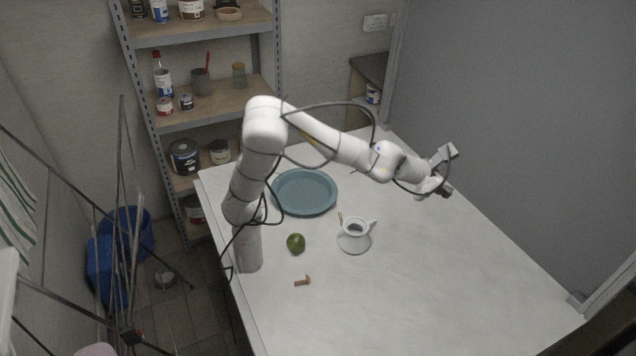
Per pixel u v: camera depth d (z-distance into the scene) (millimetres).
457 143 1554
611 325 1302
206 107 1838
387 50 2487
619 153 1011
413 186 1642
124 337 1216
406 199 1578
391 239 1411
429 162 1023
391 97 1874
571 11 1025
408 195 1597
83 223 2114
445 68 1503
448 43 1454
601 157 1055
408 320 1167
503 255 1375
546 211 1260
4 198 1031
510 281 1291
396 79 1811
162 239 2352
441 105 1579
